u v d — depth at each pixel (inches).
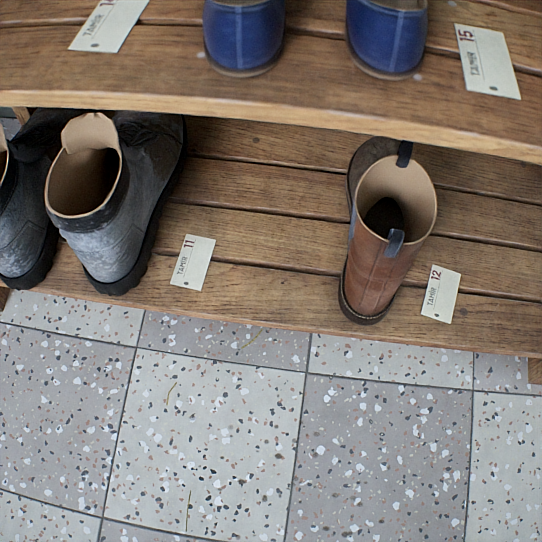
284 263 27.99
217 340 31.09
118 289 26.23
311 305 26.98
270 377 30.17
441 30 14.69
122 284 26.02
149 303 26.94
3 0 15.62
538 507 26.57
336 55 14.00
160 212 28.45
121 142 25.44
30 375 29.89
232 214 29.24
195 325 31.48
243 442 28.53
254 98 13.23
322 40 14.28
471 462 27.94
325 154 31.10
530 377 29.63
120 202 22.28
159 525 26.41
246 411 29.30
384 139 29.35
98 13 14.89
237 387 29.89
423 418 29.11
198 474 27.71
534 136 12.93
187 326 31.44
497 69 13.96
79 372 30.07
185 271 27.68
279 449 28.38
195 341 31.05
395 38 12.31
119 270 25.15
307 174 30.45
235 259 28.19
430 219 21.24
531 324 26.54
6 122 35.34
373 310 24.86
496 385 29.88
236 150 31.17
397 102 13.26
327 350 30.88
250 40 12.42
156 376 30.09
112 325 31.39
